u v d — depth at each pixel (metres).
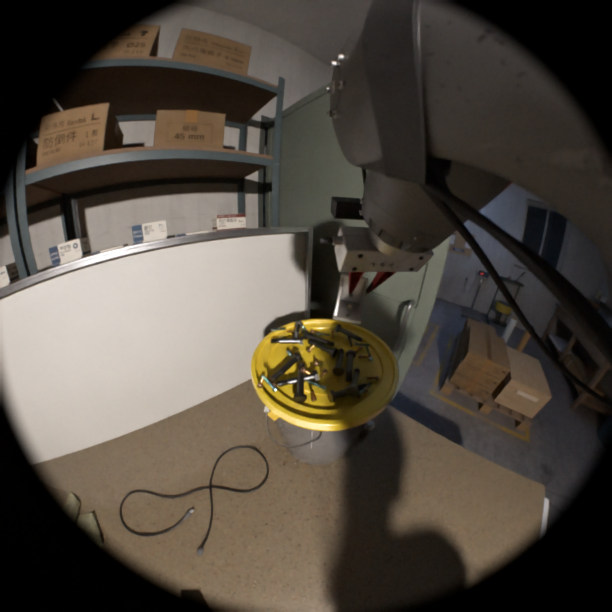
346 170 0.624
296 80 0.785
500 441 0.755
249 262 0.570
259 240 0.567
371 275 0.694
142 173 0.465
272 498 0.312
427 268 0.520
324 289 0.905
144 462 0.295
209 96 0.438
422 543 0.158
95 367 0.275
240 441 0.469
